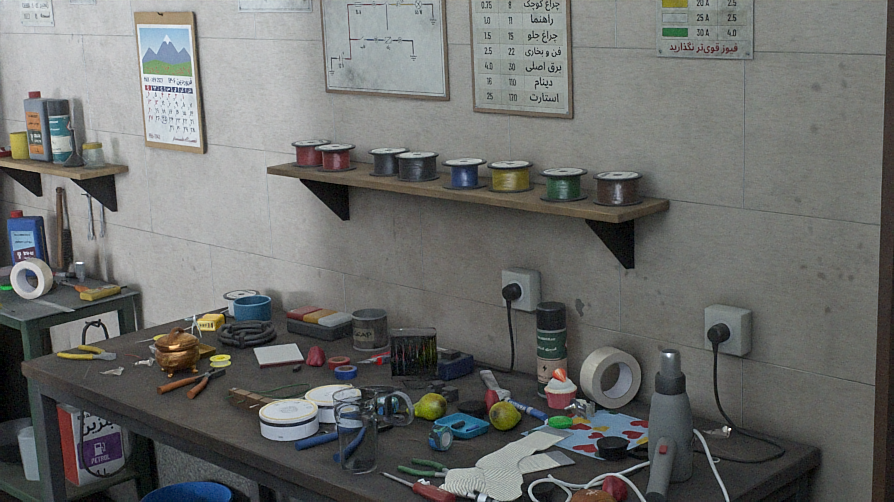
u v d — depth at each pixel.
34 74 4.356
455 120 3.006
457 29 2.946
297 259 3.530
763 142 2.445
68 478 4.195
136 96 3.940
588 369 2.708
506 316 3.011
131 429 2.935
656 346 2.718
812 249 2.416
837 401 2.440
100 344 3.355
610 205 2.580
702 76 2.512
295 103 3.408
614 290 2.769
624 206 2.577
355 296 3.386
